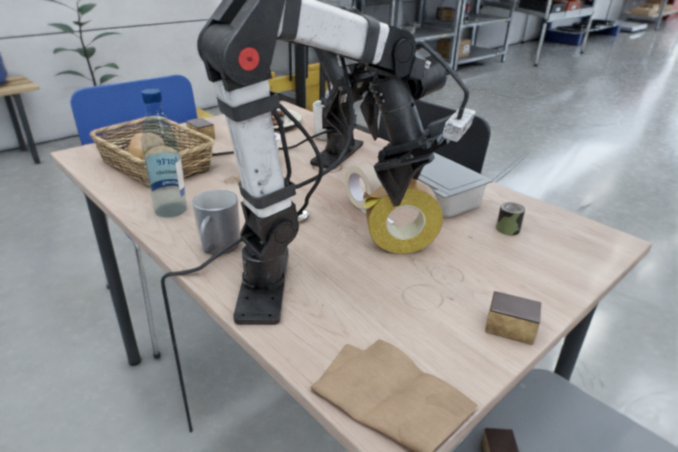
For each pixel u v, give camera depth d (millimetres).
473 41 6112
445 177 1056
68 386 1555
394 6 4241
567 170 3117
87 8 2946
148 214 1018
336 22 665
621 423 954
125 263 2129
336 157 1275
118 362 1646
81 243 2253
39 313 1841
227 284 825
